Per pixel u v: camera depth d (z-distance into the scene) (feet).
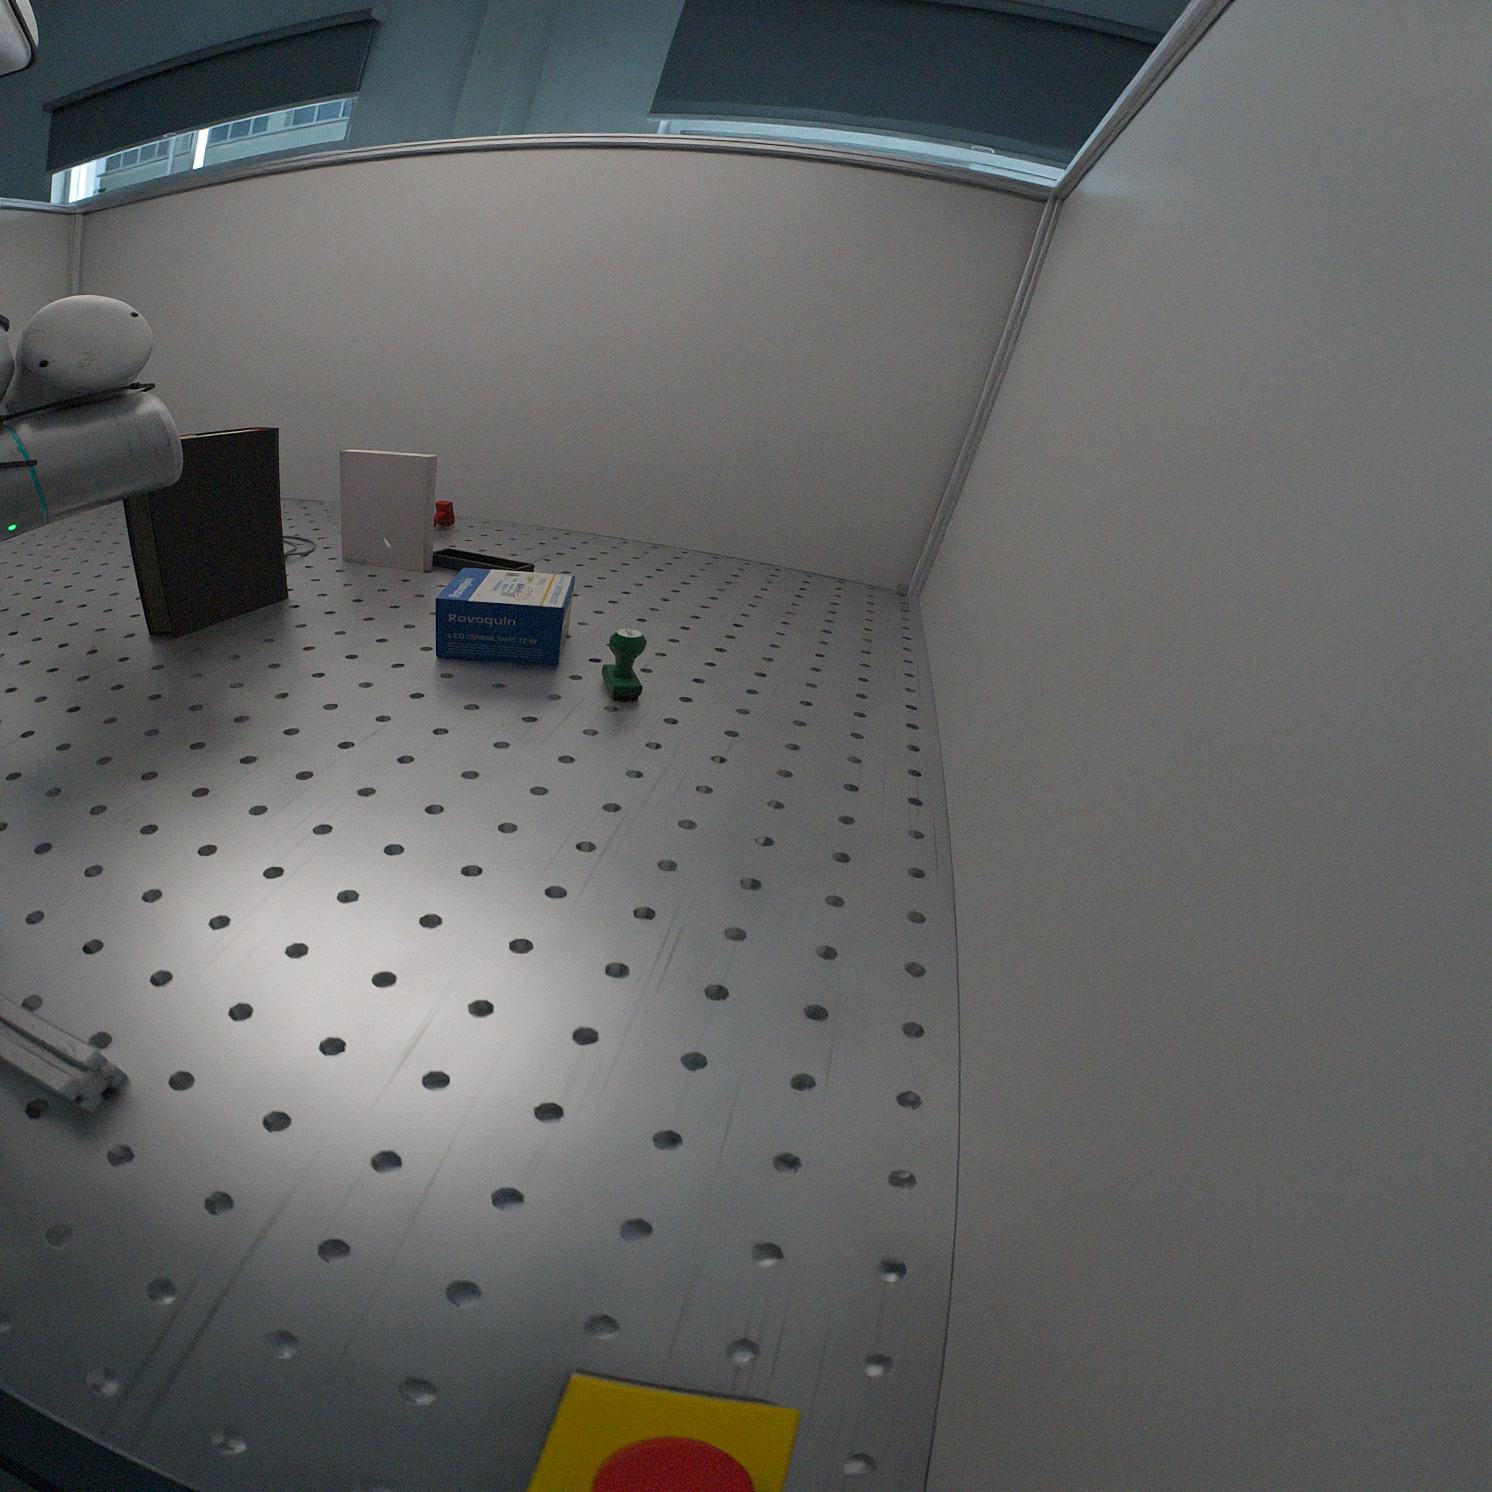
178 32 2.771
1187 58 0.785
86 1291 0.455
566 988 1.090
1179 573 0.876
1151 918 0.716
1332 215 0.475
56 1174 0.576
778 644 2.630
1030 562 1.678
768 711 2.105
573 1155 0.825
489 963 1.105
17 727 1.372
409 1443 0.416
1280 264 0.611
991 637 1.874
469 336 3.081
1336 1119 0.351
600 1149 0.841
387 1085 0.861
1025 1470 0.346
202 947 0.989
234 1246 0.585
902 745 2.056
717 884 1.385
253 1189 0.664
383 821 1.370
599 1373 0.537
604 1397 0.430
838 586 3.576
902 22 2.696
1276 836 0.553
